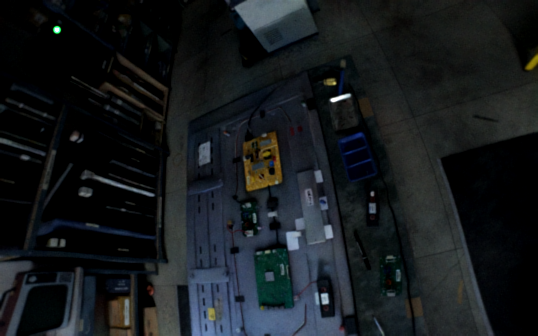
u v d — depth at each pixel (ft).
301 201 2.889
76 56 6.469
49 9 6.207
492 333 3.405
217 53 9.129
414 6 5.918
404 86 5.463
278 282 2.726
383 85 5.721
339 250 2.615
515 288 3.440
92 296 5.056
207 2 11.187
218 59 8.962
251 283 2.894
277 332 2.569
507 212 3.797
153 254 6.872
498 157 4.108
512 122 4.141
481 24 4.938
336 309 2.384
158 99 9.094
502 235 3.738
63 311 4.564
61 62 5.785
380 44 6.075
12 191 4.009
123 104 7.479
